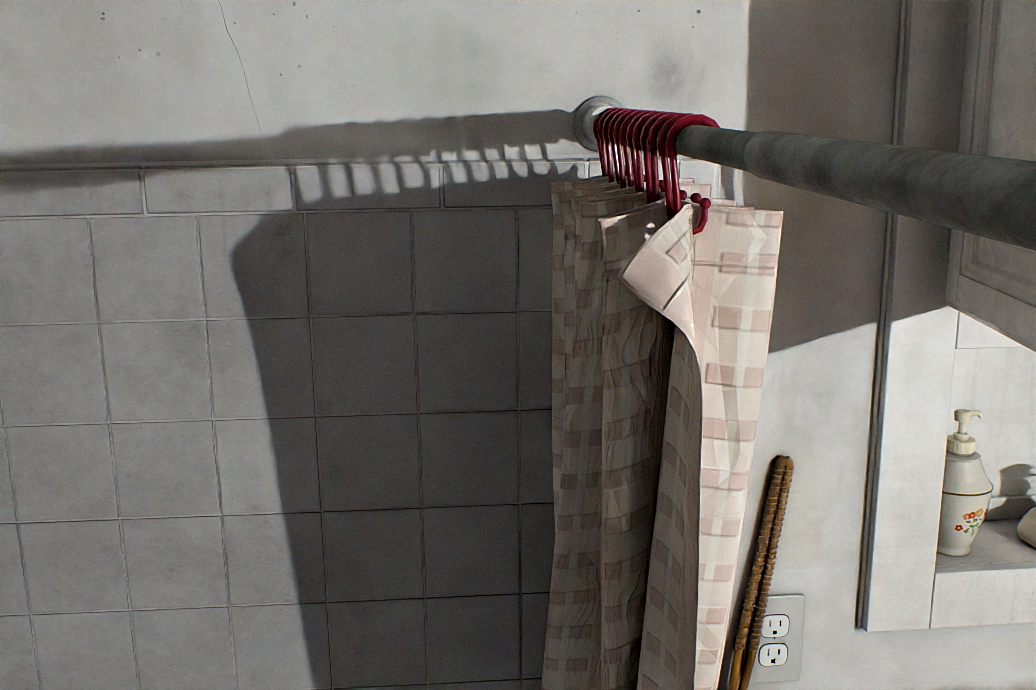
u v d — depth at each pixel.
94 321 1.069
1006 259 0.976
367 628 1.172
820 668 1.243
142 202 1.045
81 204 1.039
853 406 1.168
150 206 1.045
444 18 1.036
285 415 1.107
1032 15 0.900
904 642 1.244
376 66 1.041
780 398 1.158
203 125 1.040
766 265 0.718
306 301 1.080
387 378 1.107
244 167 1.046
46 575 1.126
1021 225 0.286
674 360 0.735
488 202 1.072
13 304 1.057
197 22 1.017
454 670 1.193
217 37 1.022
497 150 1.070
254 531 1.134
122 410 1.091
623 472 0.779
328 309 1.084
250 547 1.138
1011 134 0.945
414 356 1.103
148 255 1.056
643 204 0.792
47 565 1.124
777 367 1.150
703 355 0.739
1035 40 0.895
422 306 1.092
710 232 0.712
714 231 0.711
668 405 0.747
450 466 1.135
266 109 1.042
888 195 0.371
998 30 0.993
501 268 1.089
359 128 1.054
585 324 0.814
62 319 1.064
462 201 1.069
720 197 1.100
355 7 1.026
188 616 1.151
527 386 1.121
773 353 1.145
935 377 1.147
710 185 0.895
